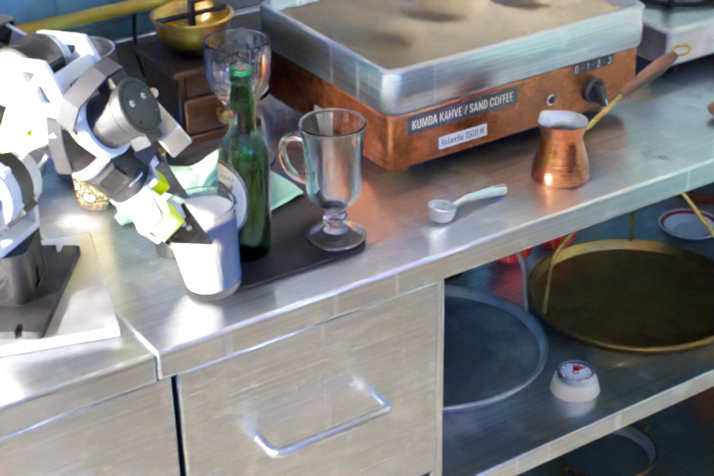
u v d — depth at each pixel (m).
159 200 1.679
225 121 1.843
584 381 1.982
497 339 2.127
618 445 2.416
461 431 1.933
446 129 1.753
